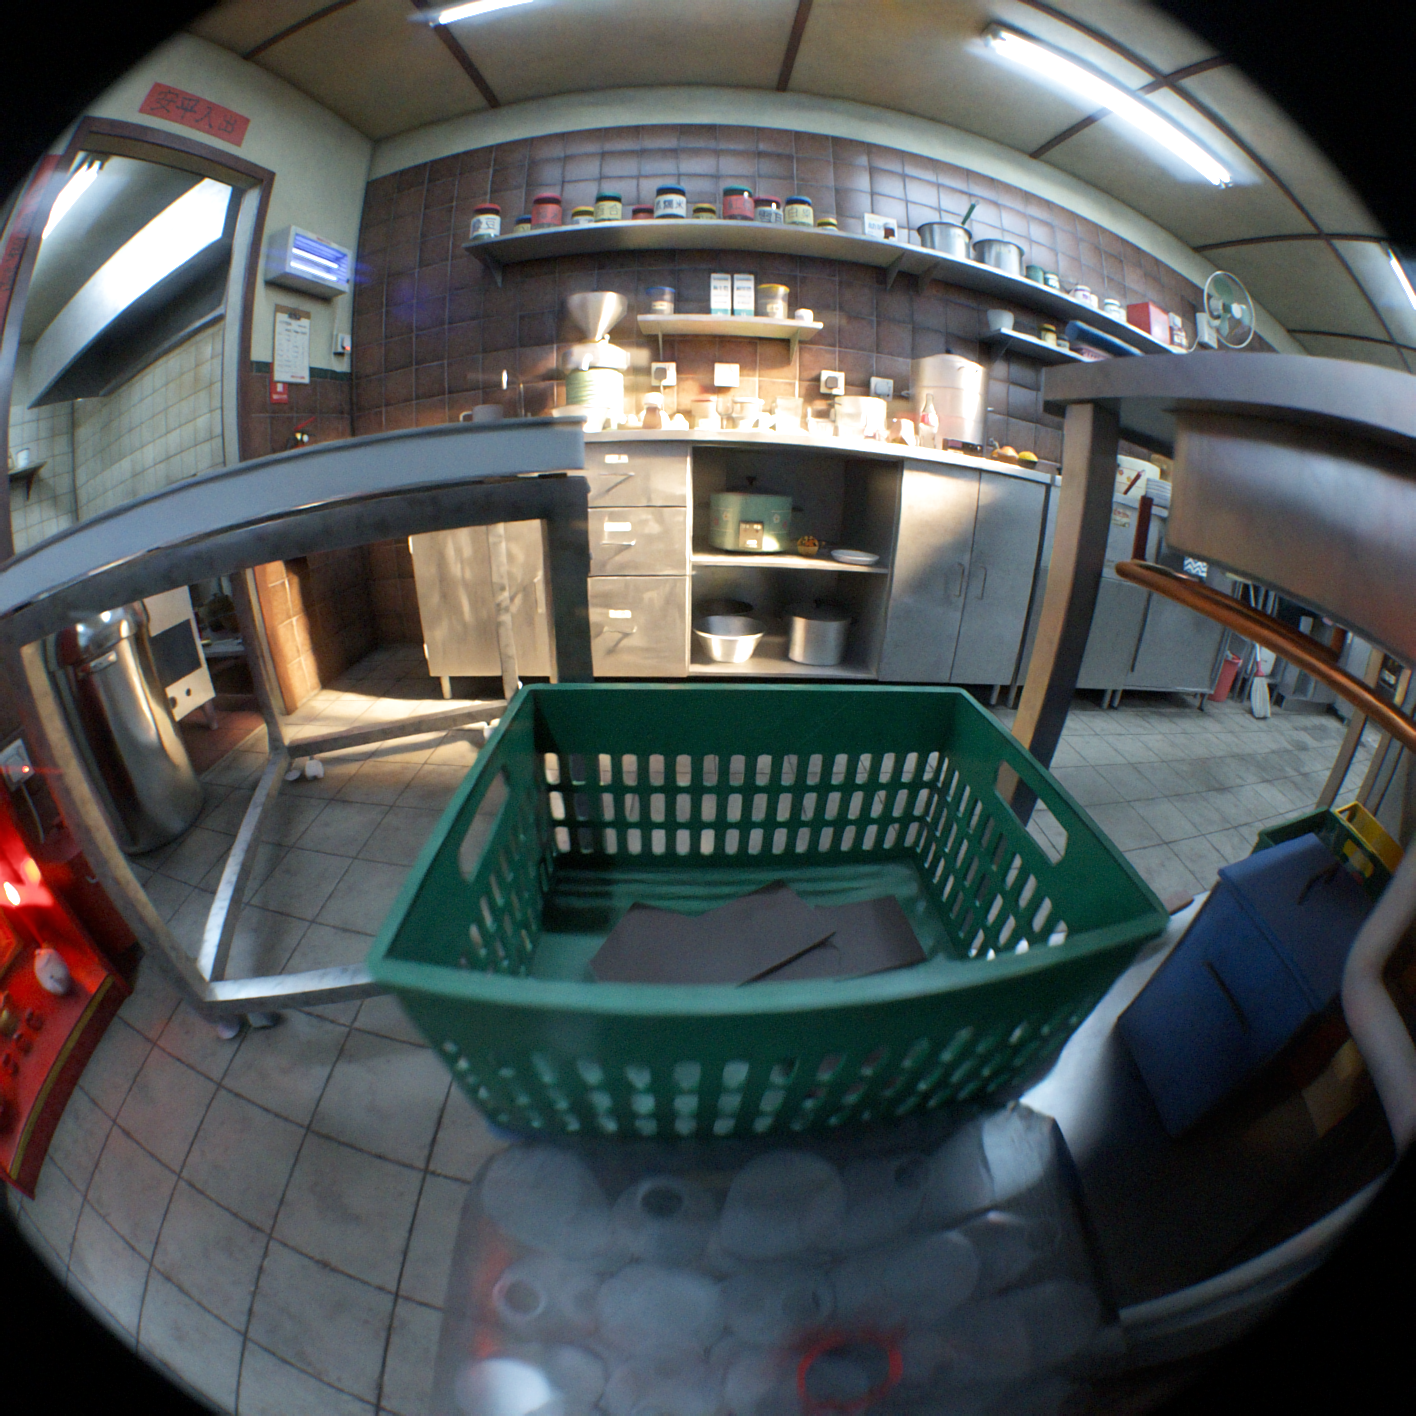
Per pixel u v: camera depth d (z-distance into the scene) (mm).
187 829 968
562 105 1114
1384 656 324
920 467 1328
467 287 1536
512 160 1253
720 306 1512
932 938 398
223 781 1189
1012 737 340
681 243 1440
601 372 1491
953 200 1281
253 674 1065
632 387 1758
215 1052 494
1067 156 926
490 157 1233
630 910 410
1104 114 503
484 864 292
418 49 547
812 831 474
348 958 747
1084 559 331
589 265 1522
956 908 519
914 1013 185
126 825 800
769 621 2146
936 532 1412
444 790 1237
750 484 1587
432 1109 531
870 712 420
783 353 1685
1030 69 471
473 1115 536
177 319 1329
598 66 906
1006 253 1224
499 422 419
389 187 1242
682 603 1532
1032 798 432
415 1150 467
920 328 1594
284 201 845
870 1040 193
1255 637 189
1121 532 1354
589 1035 186
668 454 1341
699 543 1803
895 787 454
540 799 429
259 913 793
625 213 1414
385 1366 154
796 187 1338
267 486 347
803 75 938
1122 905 202
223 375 1030
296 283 1094
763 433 1292
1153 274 1228
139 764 819
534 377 1731
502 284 1541
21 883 414
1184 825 1015
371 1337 189
